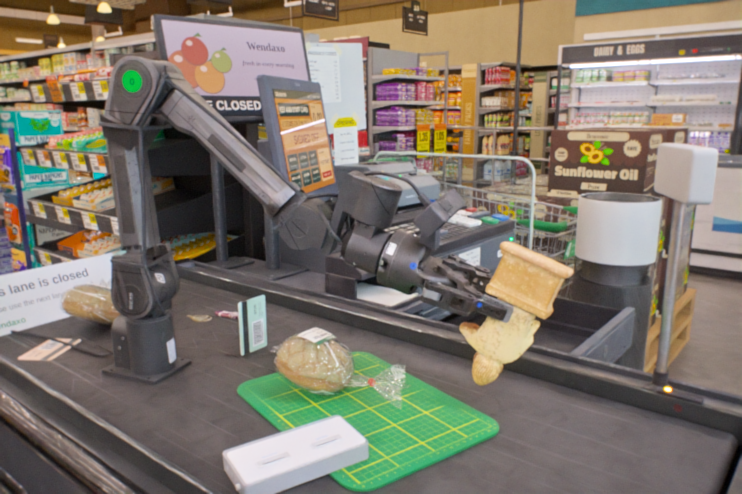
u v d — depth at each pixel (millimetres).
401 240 742
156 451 666
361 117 1827
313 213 749
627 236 1788
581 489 594
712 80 6464
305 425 676
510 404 768
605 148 2445
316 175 1413
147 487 603
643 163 2364
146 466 624
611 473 620
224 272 1367
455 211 725
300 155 1327
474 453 658
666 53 6446
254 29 1465
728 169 4320
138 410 759
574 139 2520
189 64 1351
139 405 772
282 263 1466
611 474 618
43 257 1803
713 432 697
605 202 1795
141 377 842
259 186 765
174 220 1510
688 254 3077
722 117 6777
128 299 814
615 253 1808
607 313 1408
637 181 2389
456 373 860
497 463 639
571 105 7423
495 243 1455
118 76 747
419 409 750
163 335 848
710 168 648
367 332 1023
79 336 1015
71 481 605
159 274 847
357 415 736
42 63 7232
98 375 862
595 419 729
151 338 838
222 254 1485
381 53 7552
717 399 754
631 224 1779
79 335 1019
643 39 6563
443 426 709
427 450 659
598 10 7503
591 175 2500
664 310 747
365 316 1032
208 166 1567
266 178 763
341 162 1779
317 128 1456
